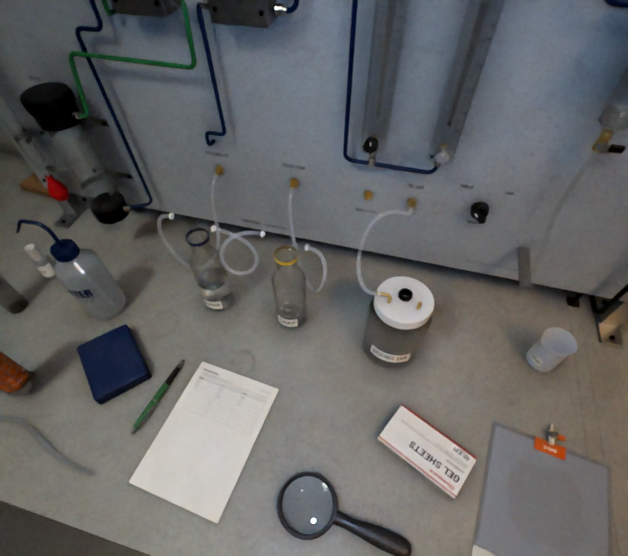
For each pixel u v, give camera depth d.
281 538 0.525
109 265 0.825
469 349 0.697
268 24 0.437
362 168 0.589
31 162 0.795
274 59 0.495
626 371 0.669
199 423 0.617
